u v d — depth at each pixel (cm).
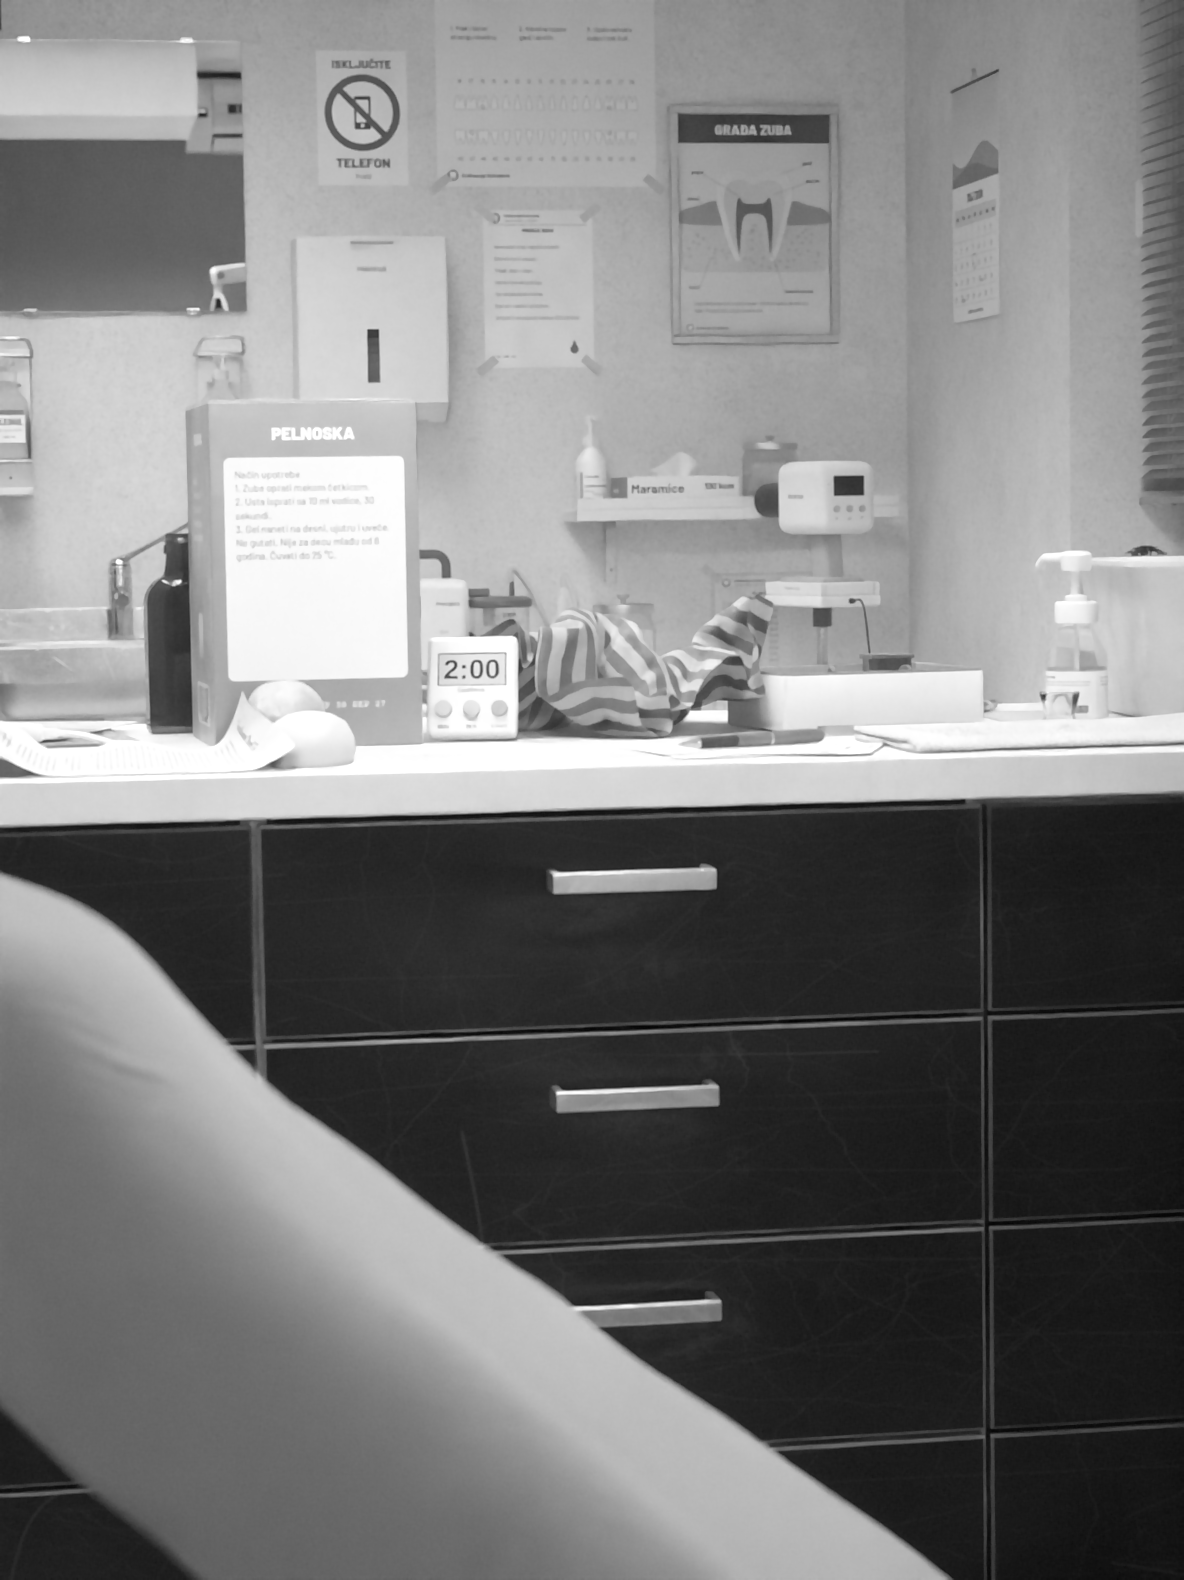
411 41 639.9
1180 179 537.4
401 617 252.5
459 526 648.4
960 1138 237.3
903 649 664.4
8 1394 97.7
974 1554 239.8
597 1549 93.5
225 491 249.0
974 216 609.4
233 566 249.6
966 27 612.2
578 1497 94.4
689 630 657.2
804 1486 134.0
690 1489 106.0
